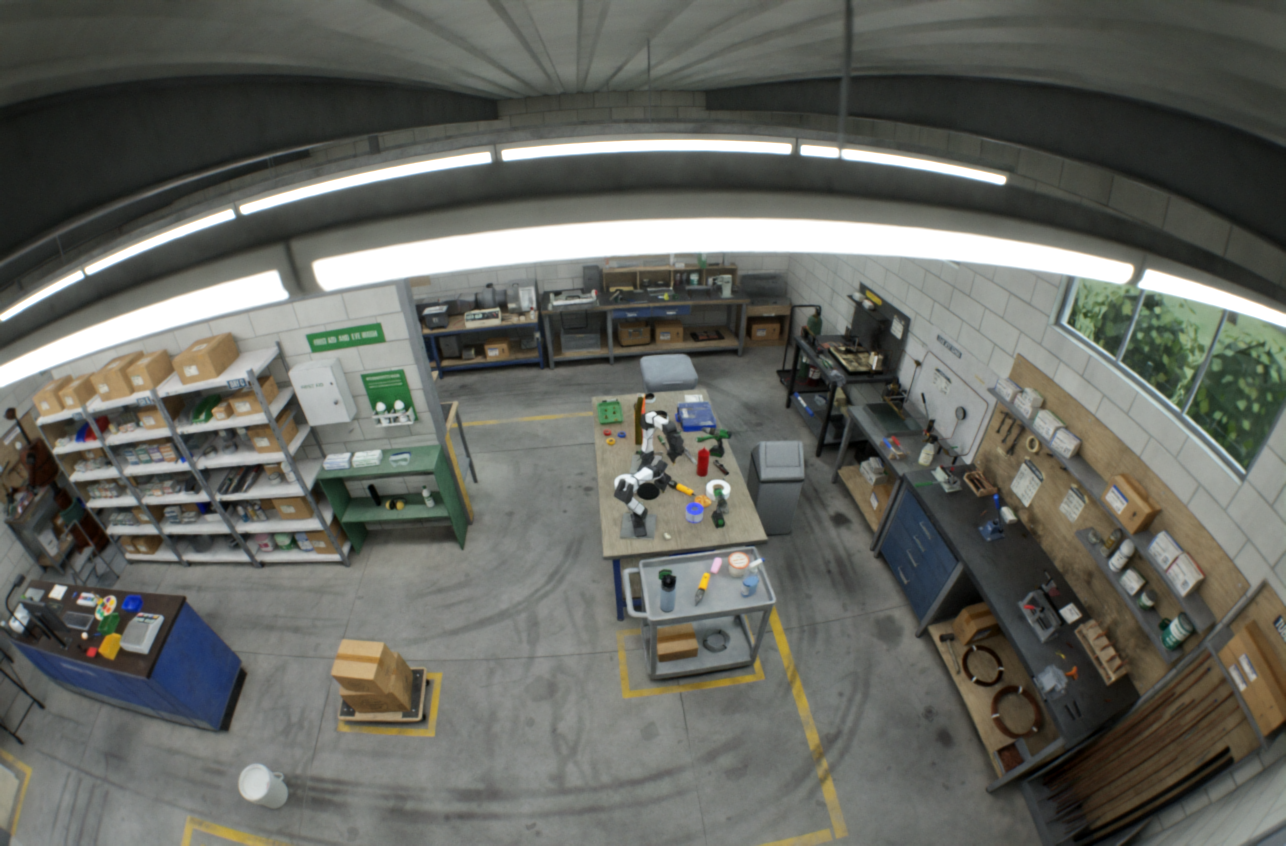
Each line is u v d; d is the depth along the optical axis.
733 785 2.483
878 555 3.776
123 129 0.546
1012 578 2.460
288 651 3.144
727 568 2.853
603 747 2.714
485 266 6.226
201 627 2.558
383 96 1.892
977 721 2.421
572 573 3.828
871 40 1.136
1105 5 0.324
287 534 3.762
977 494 3.045
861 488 4.224
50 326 0.409
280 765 2.419
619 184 0.470
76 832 1.444
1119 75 0.623
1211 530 1.356
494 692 3.011
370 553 3.993
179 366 2.608
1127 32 0.370
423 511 3.811
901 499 3.390
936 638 2.957
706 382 6.102
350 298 2.943
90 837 1.479
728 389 5.959
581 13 1.079
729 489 3.297
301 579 3.719
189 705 2.236
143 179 0.644
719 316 7.012
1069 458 2.259
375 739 2.675
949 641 2.881
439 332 5.997
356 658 2.526
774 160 0.465
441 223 0.456
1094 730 1.904
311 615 3.431
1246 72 0.210
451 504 3.835
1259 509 1.070
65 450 2.749
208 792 2.131
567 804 2.422
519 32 1.273
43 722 2.022
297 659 3.098
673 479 3.476
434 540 4.116
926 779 2.334
